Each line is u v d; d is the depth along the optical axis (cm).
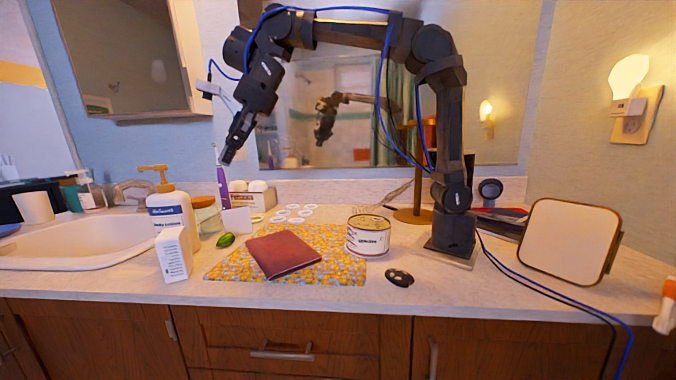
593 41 56.2
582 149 59.4
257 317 41.0
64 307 45.2
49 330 48.4
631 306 32.9
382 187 85.2
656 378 37.0
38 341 49.7
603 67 53.9
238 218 61.2
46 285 43.0
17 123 225.7
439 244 48.5
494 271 42.3
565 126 64.4
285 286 40.1
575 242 38.4
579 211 38.7
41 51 85.6
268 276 40.7
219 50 80.0
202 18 77.8
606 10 53.1
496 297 35.6
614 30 51.5
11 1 213.4
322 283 40.0
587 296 35.1
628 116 48.3
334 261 46.9
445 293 36.9
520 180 79.7
